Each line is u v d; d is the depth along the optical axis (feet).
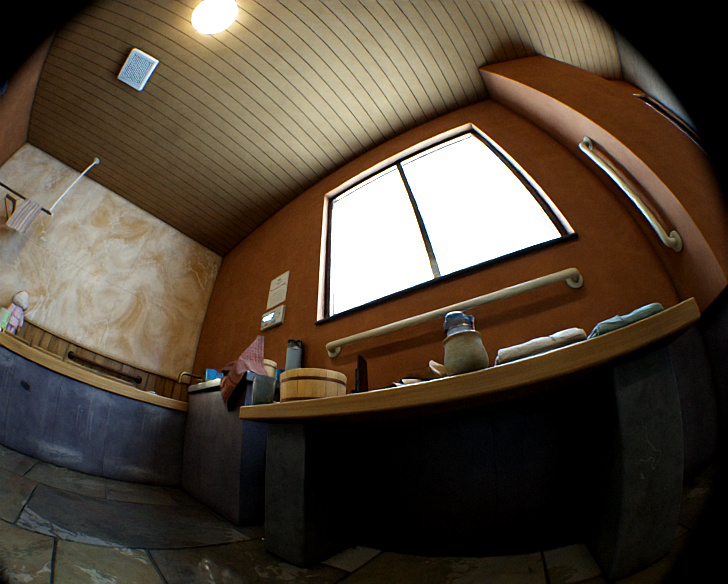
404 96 3.995
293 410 1.934
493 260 2.571
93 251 4.958
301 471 1.804
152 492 2.644
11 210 1.996
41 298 3.386
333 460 2.124
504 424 1.905
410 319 2.874
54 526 0.585
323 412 1.743
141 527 1.420
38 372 1.866
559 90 1.397
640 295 1.226
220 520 2.314
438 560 1.395
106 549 0.786
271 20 2.084
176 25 1.472
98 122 2.980
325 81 3.746
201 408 3.702
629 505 0.383
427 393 1.333
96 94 2.122
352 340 3.332
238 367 3.180
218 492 2.680
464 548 1.502
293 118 4.666
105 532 1.000
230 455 2.766
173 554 1.184
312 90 3.965
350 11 1.975
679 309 0.379
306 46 2.847
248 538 1.926
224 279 8.298
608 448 0.731
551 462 1.463
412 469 2.302
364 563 1.525
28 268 2.949
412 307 3.187
